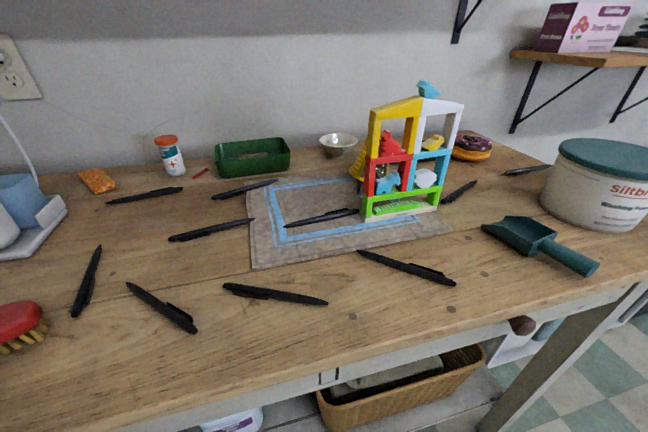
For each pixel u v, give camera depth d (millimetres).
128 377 274
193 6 573
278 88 702
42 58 557
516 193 561
